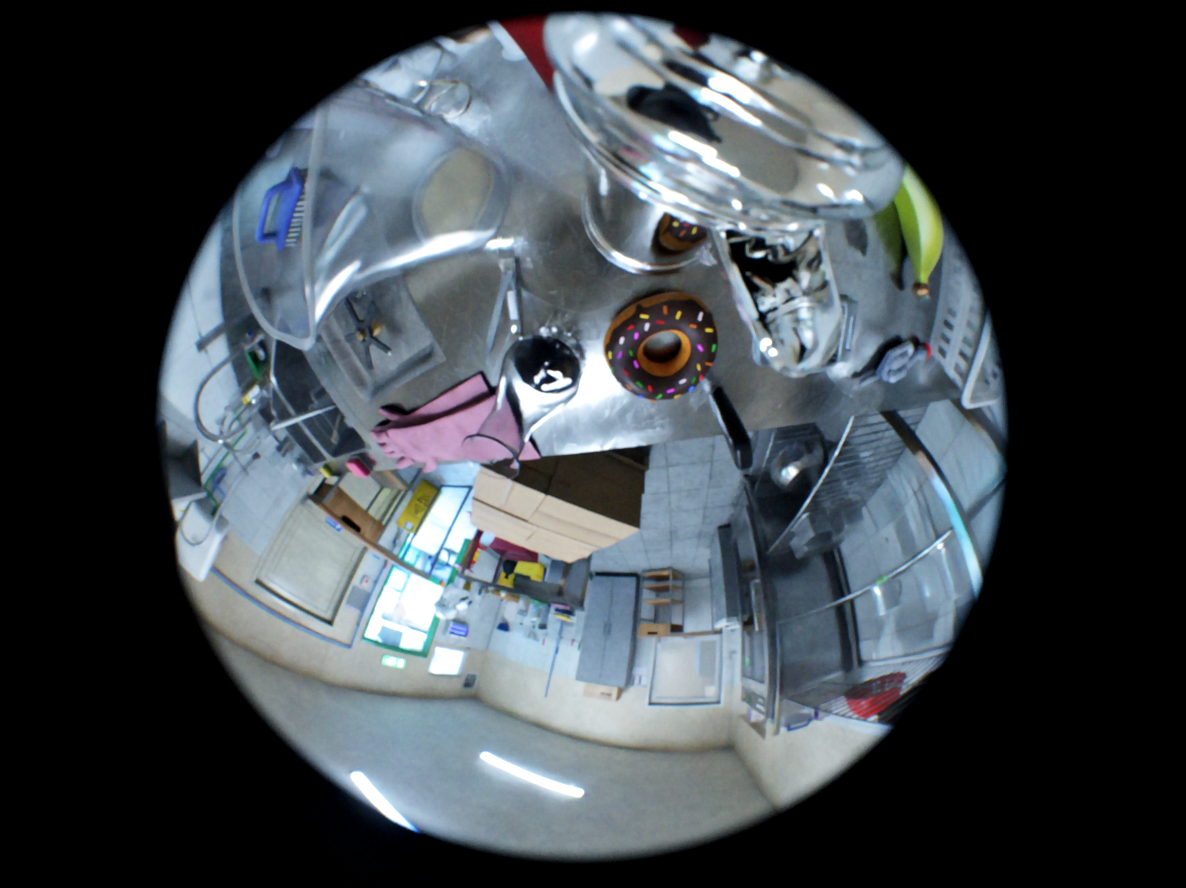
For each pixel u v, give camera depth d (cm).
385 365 30.7
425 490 225.5
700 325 15.3
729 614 128.8
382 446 34.2
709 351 16.4
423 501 220.5
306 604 91.7
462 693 209.1
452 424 29.8
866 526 55.5
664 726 146.9
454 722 125.6
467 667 244.7
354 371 30.8
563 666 256.9
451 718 132.2
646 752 117.0
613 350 18.3
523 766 77.7
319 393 58.7
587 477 114.5
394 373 31.2
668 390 19.5
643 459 140.0
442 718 123.5
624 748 131.5
